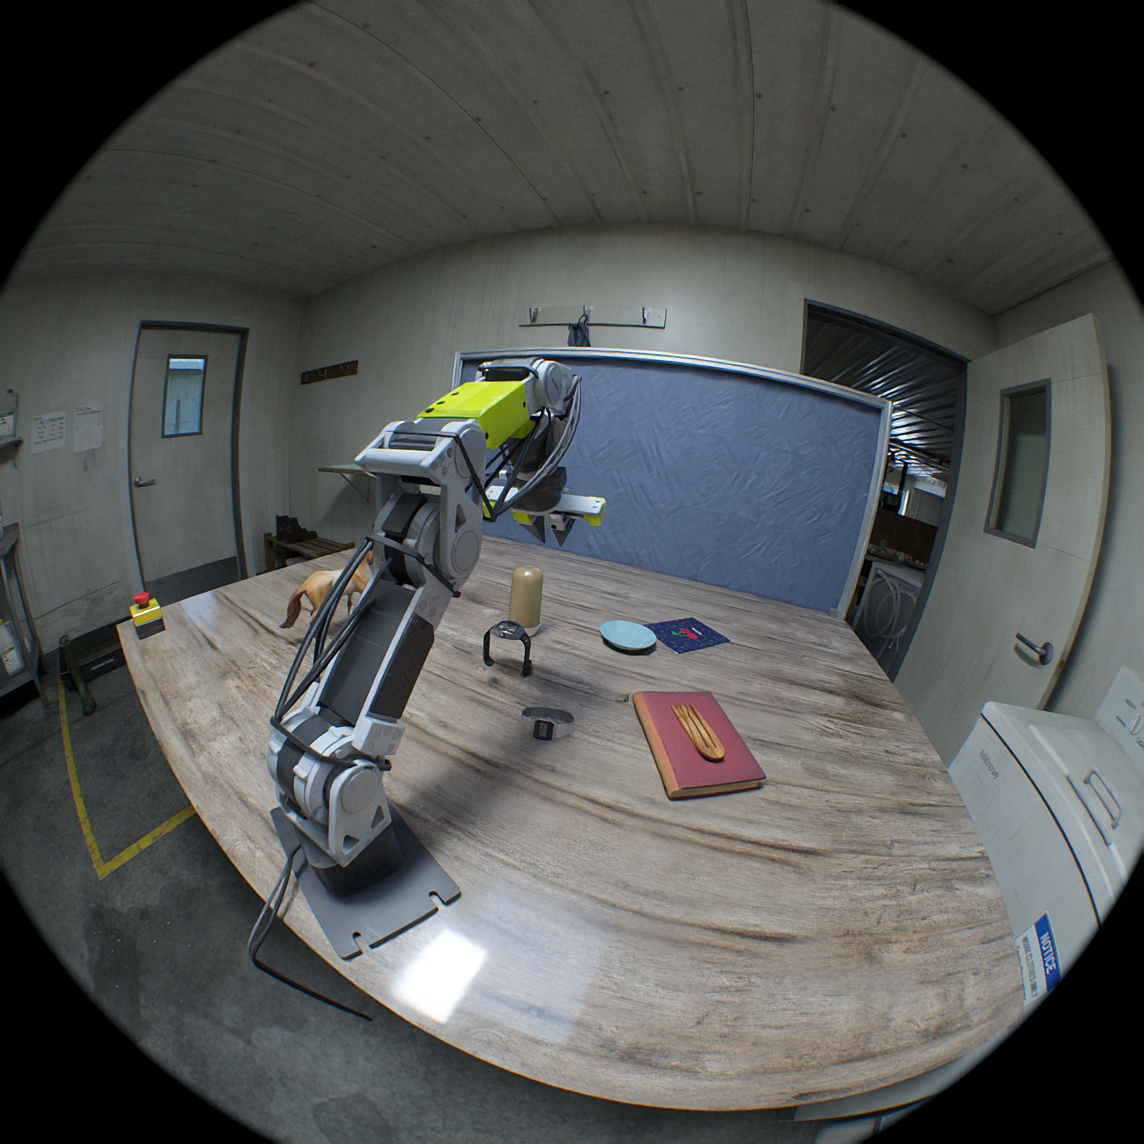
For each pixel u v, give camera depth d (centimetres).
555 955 20.5
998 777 29.6
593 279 142.2
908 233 62.0
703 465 114.4
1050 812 14.1
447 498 24.9
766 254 111.6
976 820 30.3
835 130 34.1
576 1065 10.8
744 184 78.8
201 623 54.1
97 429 90.9
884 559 240.2
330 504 240.4
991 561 80.8
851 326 116.1
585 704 55.4
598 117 59.4
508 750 44.1
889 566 198.6
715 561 120.5
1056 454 42.7
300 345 216.9
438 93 43.1
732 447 108.8
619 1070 10.3
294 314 202.9
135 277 68.6
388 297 180.1
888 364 193.0
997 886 13.8
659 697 55.0
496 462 141.4
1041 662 47.1
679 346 139.9
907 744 45.7
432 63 29.0
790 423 99.7
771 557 113.1
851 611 277.7
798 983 15.3
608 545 133.0
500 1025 13.8
